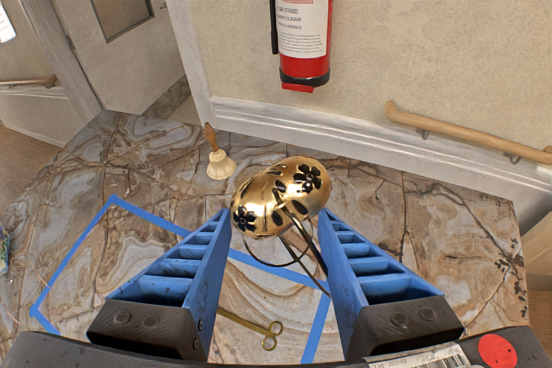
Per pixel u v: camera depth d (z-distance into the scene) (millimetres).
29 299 444
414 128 832
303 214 115
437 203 580
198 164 712
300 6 518
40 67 1319
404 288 72
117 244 553
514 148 634
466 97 669
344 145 1009
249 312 450
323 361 384
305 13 529
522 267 439
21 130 2549
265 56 831
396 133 846
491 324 377
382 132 866
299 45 596
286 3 526
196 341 60
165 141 791
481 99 650
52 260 519
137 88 1883
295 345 406
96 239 562
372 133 896
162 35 1970
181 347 50
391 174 650
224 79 964
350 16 635
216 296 89
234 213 117
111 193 660
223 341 415
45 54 1158
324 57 635
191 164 714
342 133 953
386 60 695
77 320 426
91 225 590
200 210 610
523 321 362
